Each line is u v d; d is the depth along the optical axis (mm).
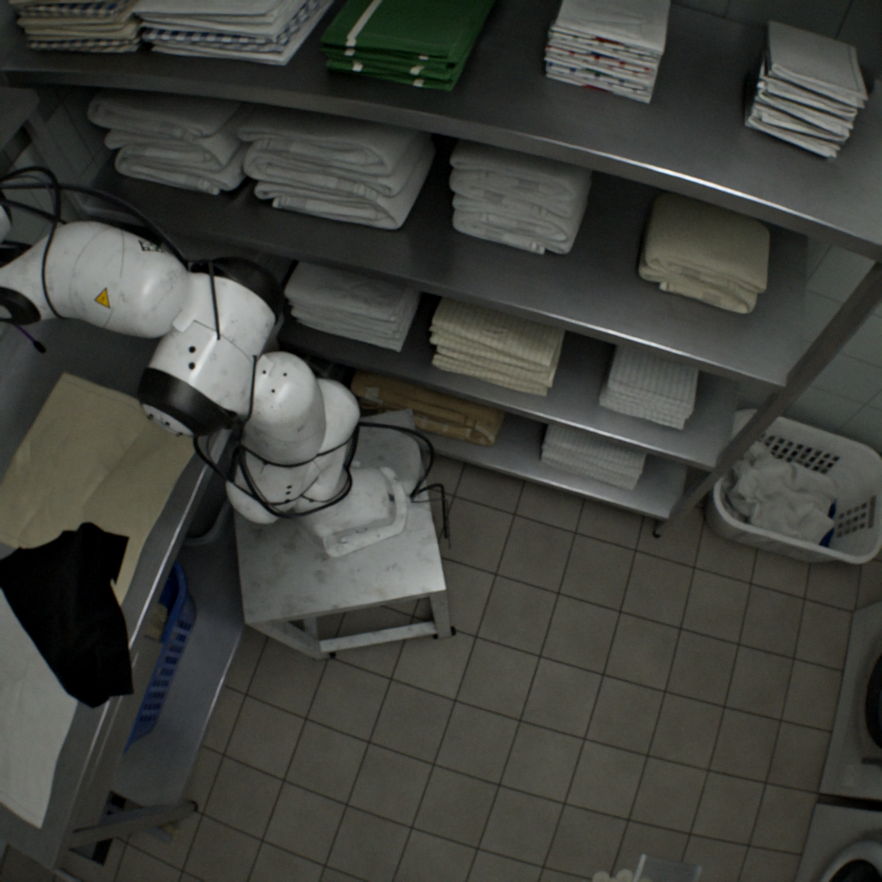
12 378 1449
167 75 994
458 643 2056
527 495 2233
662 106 931
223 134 1309
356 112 963
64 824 1073
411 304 1736
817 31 986
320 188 1305
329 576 1341
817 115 846
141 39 1040
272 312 794
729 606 2067
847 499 2102
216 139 1299
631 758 1900
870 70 988
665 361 1604
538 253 1337
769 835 1775
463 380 1703
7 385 1442
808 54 831
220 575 1950
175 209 1416
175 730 1774
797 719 1912
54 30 1010
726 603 2071
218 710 1983
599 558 2145
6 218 781
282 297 806
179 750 1752
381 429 1460
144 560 1278
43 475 1352
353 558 1355
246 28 928
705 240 1217
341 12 946
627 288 1301
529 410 1667
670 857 1772
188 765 1735
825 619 2031
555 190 1166
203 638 1878
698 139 903
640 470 1889
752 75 943
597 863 1779
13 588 1247
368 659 2042
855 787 1602
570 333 1748
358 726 1963
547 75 955
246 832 1835
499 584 2123
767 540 1992
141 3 941
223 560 1968
